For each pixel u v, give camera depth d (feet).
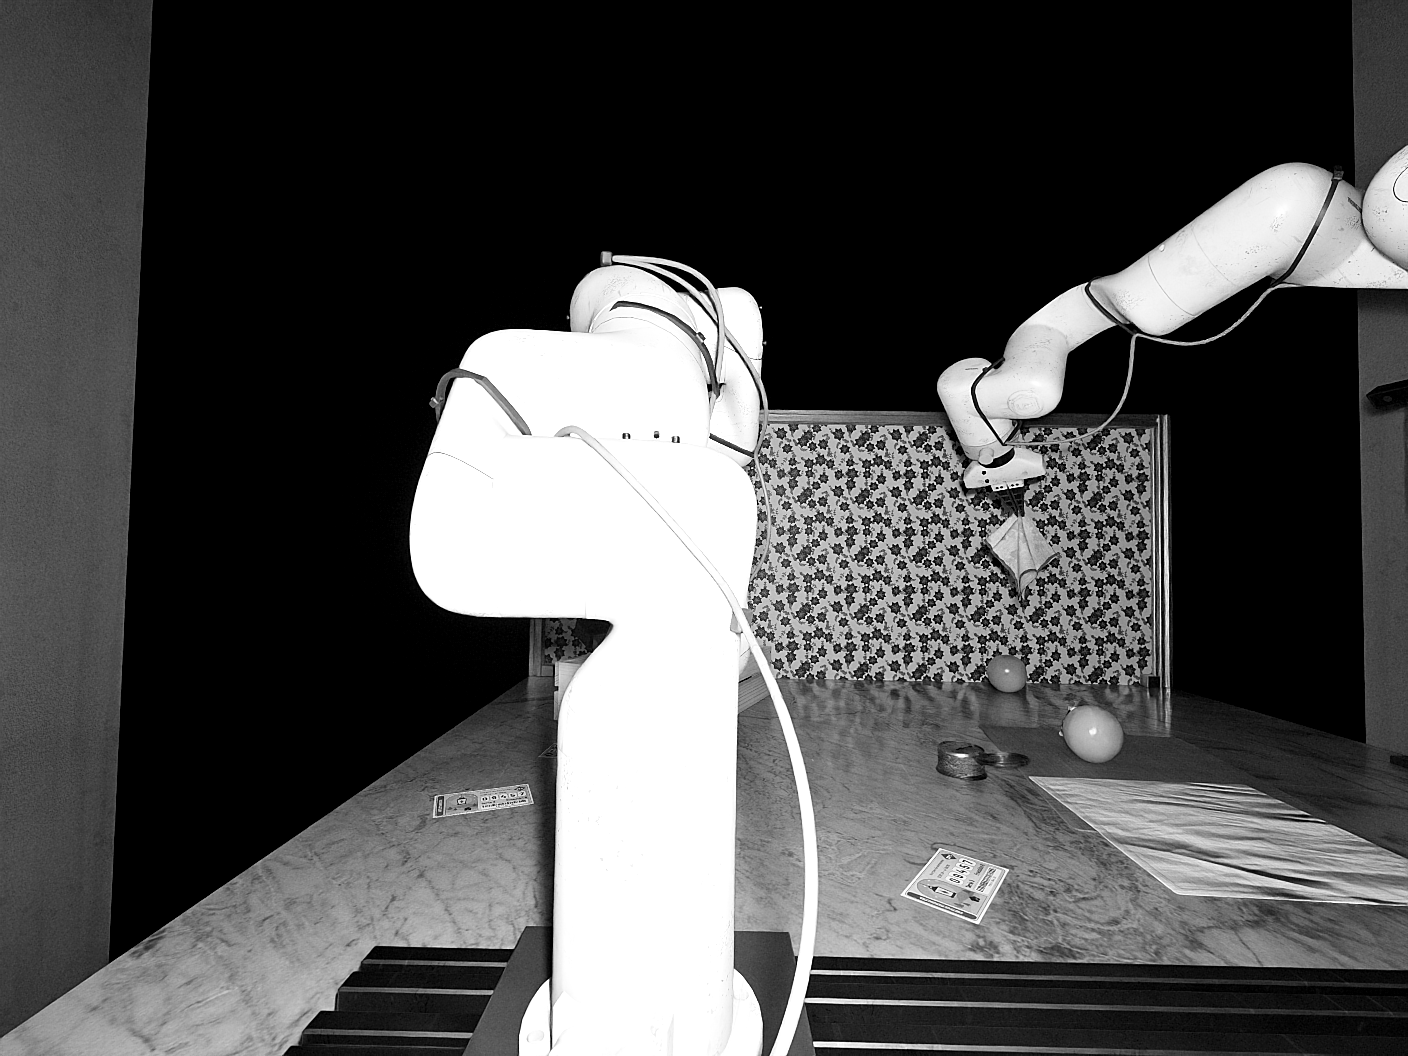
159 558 4.989
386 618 5.035
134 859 4.908
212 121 5.116
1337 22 5.485
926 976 1.227
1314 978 1.233
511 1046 1.009
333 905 1.653
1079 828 2.186
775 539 4.810
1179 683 5.245
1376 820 2.306
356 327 5.102
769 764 2.815
